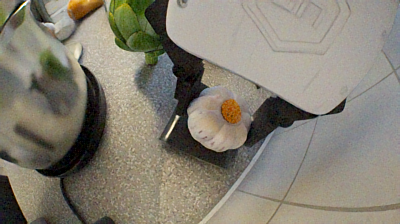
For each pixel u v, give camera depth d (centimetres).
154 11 7.4
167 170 17.1
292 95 5.8
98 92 17.1
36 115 6.7
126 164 16.3
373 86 5.8
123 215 13.4
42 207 9.3
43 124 7.5
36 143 6.9
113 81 20.6
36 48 6.0
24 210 6.9
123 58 22.6
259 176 14.8
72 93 11.2
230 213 12.7
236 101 11.9
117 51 23.0
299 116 8.7
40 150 7.5
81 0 21.1
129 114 19.1
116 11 10.7
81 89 13.0
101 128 16.6
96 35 23.9
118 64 21.9
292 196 8.0
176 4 5.0
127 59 22.7
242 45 5.2
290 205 7.4
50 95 8.1
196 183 17.1
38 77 6.5
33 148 6.7
